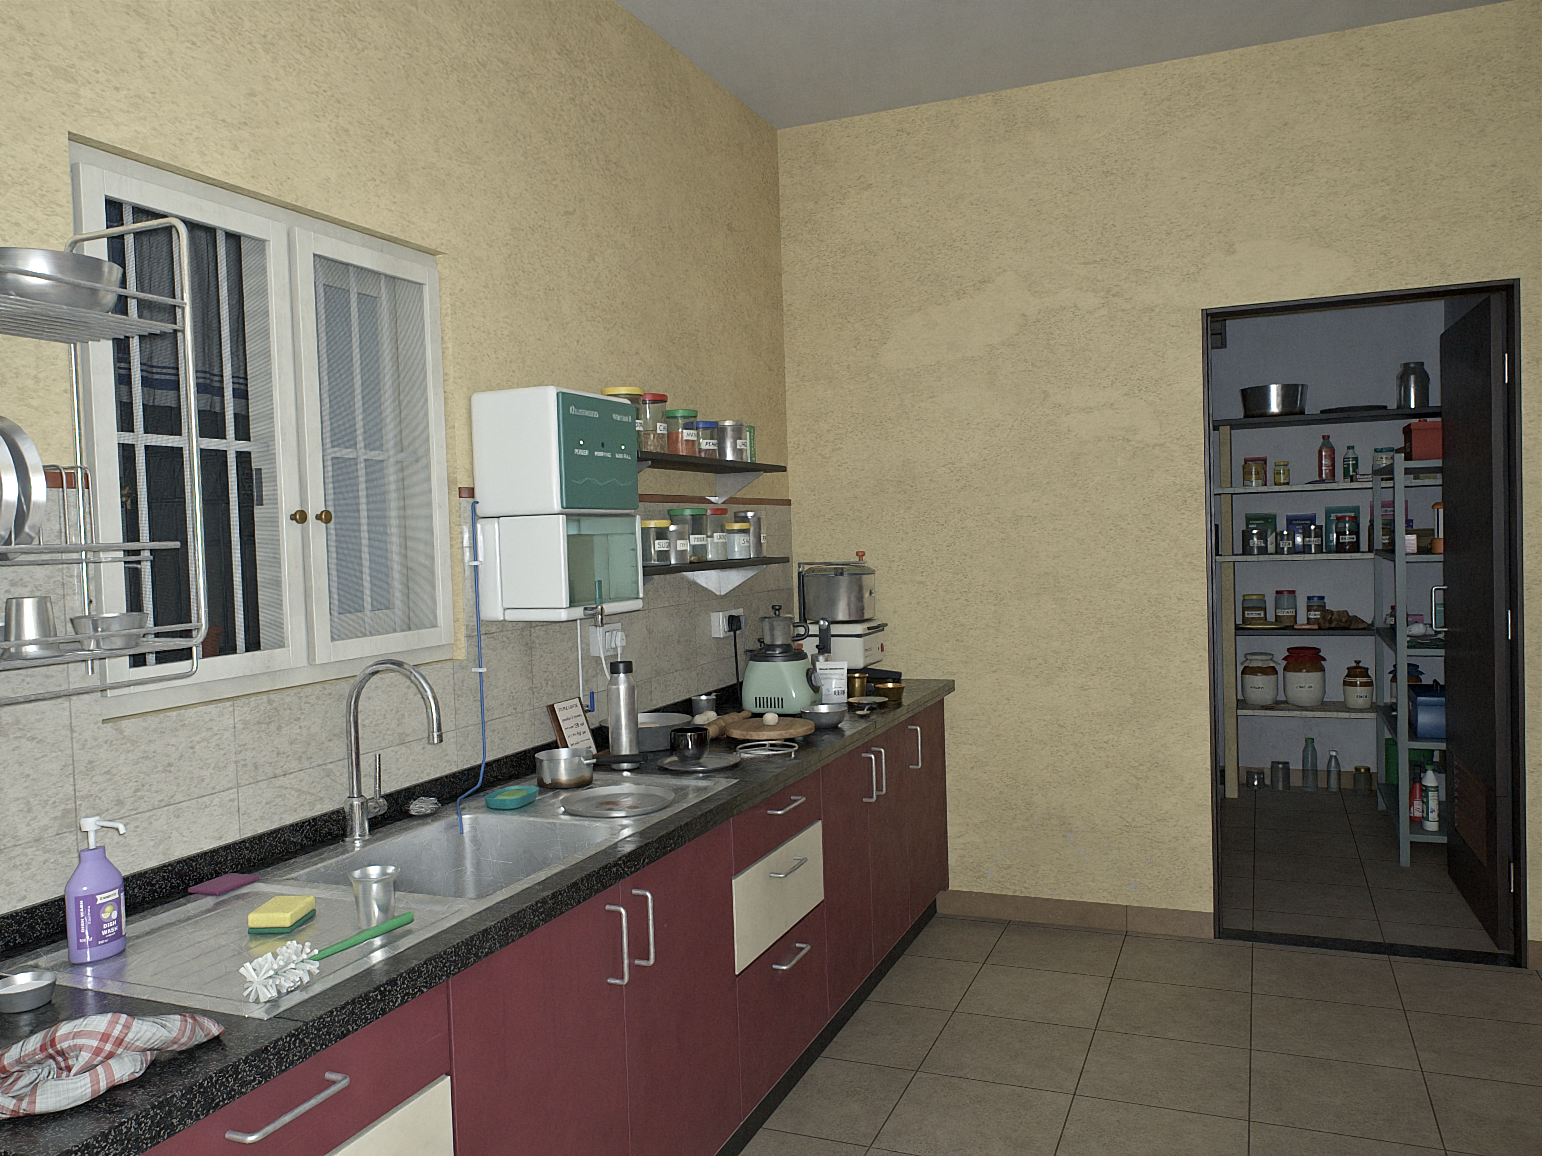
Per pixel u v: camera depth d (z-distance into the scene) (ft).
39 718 5.614
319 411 7.384
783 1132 9.084
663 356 11.617
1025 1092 9.595
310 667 7.374
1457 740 14.143
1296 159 12.298
